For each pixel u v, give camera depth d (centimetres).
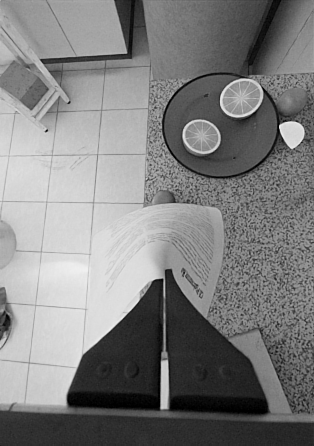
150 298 9.9
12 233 132.7
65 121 142.1
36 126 144.0
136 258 14.5
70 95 144.7
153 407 5.9
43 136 142.3
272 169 34.5
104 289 17.1
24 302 127.4
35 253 131.1
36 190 137.1
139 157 132.9
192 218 23.4
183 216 22.6
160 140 37.3
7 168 141.7
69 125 141.4
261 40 117.0
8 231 130.2
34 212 135.0
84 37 122.7
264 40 114.7
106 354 6.8
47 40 125.5
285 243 32.7
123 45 127.0
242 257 33.1
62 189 135.3
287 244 32.7
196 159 34.8
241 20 74.4
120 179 132.1
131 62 143.4
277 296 31.8
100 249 26.0
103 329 13.3
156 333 7.7
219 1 66.1
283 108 33.2
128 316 8.7
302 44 79.2
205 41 79.4
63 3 104.9
